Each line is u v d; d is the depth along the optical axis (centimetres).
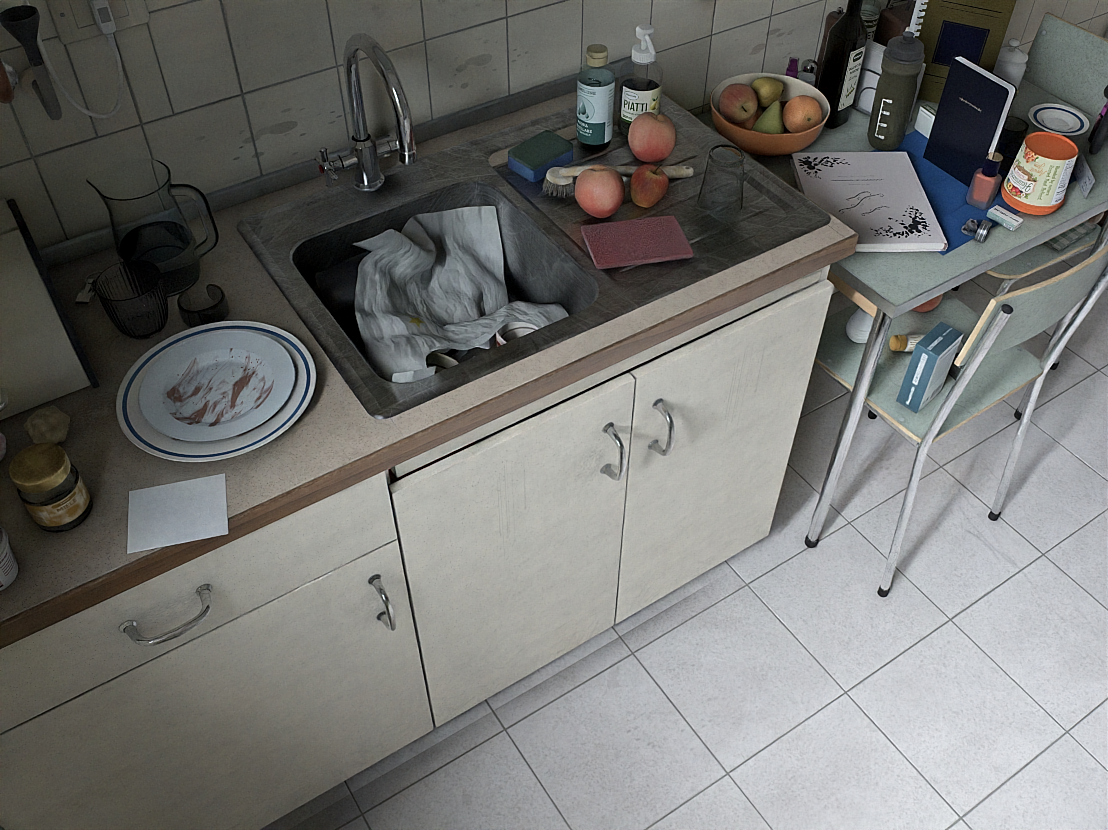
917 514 231.4
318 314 141.0
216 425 124.3
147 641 119.3
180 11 136.9
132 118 142.4
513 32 169.6
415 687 170.1
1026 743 193.5
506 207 161.5
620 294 144.4
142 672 128.1
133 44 136.1
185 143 149.3
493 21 166.1
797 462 241.7
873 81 203.0
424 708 176.6
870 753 192.1
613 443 156.9
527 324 155.4
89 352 135.8
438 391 130.8
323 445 124.8
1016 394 257.9
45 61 127.8
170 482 120.6
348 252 158.7
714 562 207.2
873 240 175.4
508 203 160.4
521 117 177.1
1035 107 207.5
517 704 198.6
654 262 150.4
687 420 165.1
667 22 187.2
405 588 149.7
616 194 152.7
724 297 145.0
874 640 208.9
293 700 151.7
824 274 164.4
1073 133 201.0
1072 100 228.9
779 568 221.0
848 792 186.9
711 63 200.3
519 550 161.1
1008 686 201.8
